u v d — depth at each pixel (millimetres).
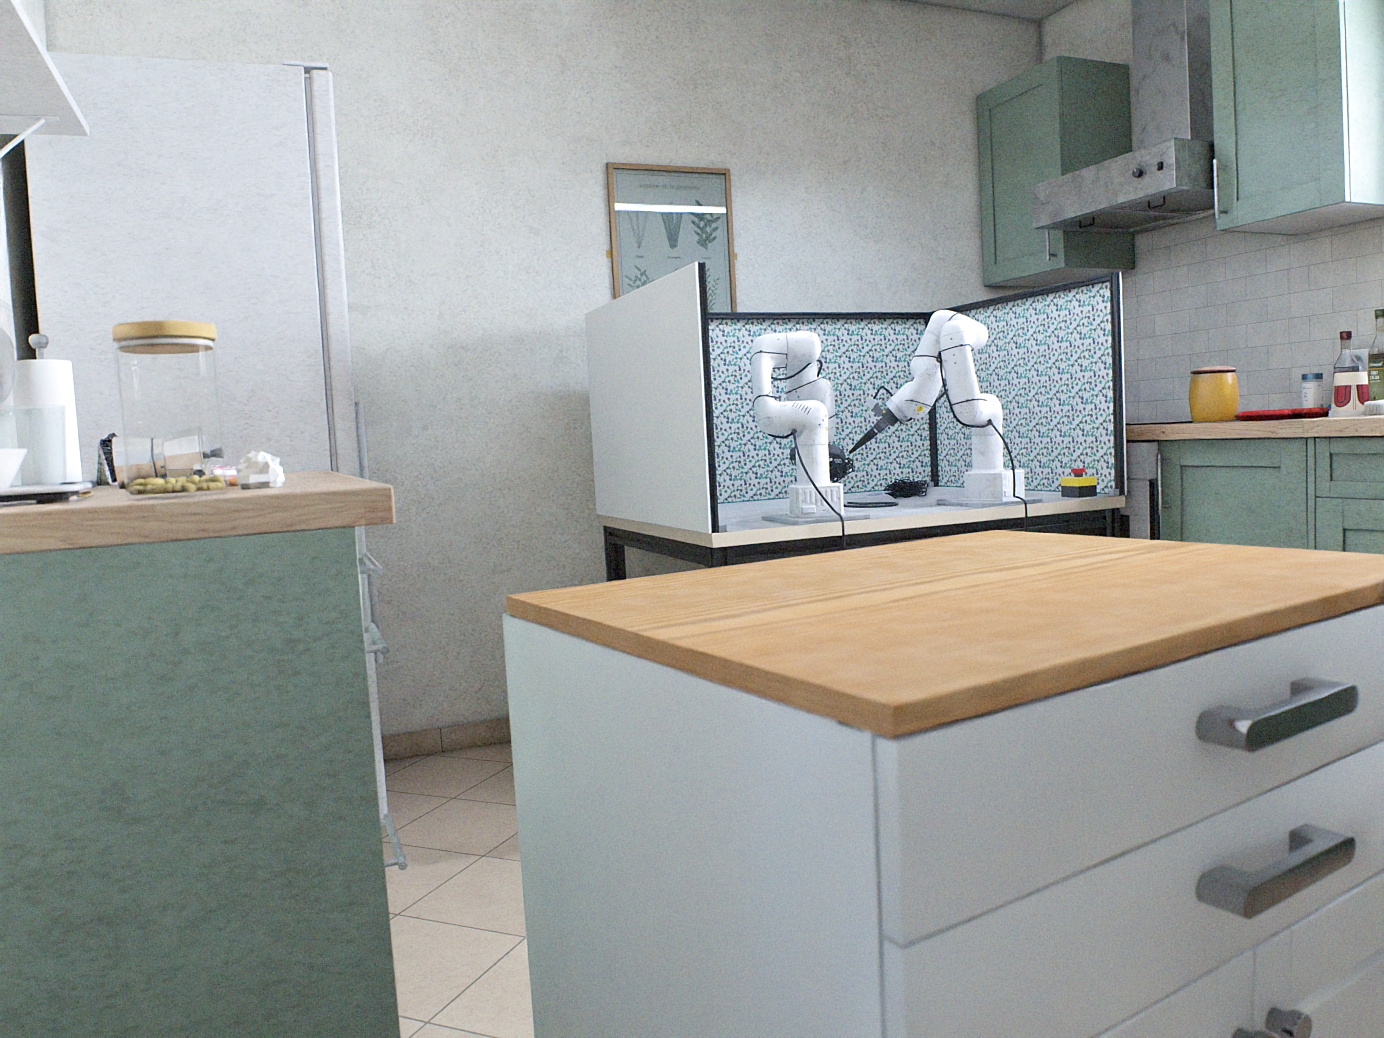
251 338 2309
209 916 1005
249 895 1019
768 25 3485
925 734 599
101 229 2179
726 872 757
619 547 3088
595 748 938
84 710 953
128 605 963
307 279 2348
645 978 892
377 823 1064
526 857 1121
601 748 927
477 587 3209
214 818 1003
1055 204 3281
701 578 1154
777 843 696
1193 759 743
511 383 3215
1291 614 809
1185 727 736
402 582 3119
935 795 604
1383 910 917
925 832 601
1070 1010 681
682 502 2442
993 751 629
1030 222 3621
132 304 2212
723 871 761
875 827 607
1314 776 839
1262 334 3138
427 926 2008
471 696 3220
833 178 3613
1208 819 758
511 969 1826
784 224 3549
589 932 989
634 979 911
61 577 940
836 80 3597
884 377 3480
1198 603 836
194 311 2260
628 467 2796
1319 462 2387
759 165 3500
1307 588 874
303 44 2924
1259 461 2541
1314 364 2983
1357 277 2835
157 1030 991
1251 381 3189
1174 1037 746
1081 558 1145
